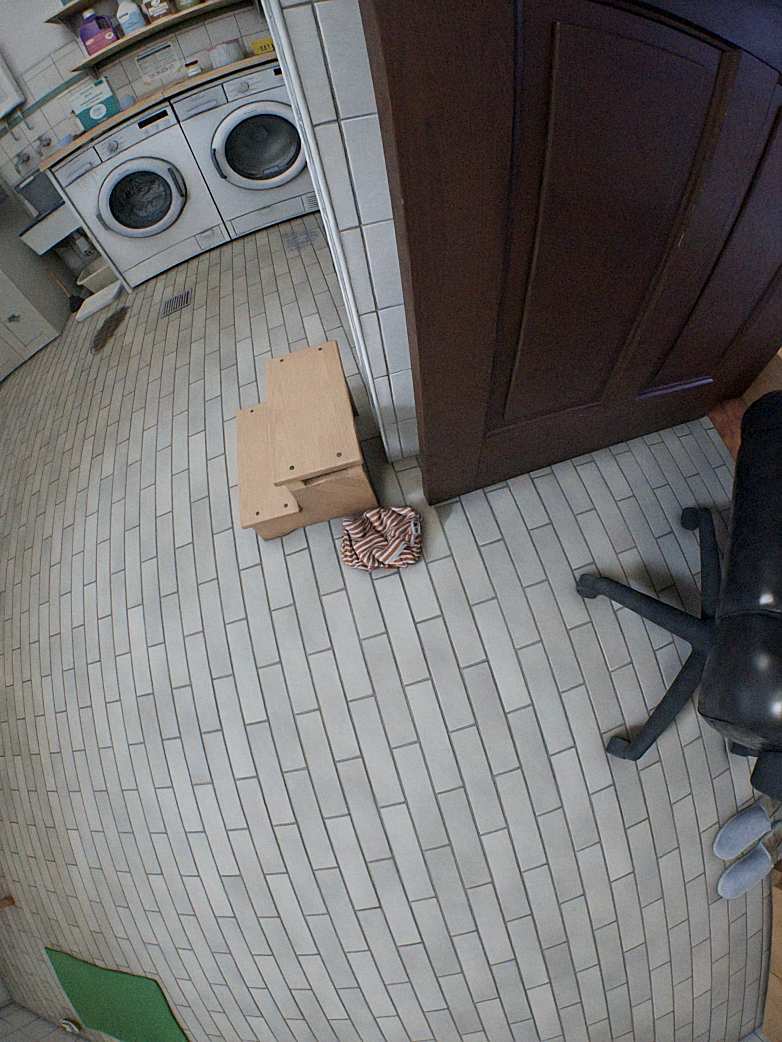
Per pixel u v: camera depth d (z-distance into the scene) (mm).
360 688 823
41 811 781
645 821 638
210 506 1018
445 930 618
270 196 1367
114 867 718
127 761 818
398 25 114
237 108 897
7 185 883
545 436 778
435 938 613
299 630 880
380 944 619
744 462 372
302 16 135
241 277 1389
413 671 822
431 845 695
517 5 93
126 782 799
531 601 836
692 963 453
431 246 330
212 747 813
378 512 904
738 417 905
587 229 335
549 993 510
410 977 578
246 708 835
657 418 842
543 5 91
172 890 693
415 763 759
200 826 751
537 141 232
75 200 961
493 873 656
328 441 719
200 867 714
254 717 827
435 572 884
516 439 757
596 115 194
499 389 612
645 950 508
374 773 761
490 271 375
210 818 756
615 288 431
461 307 419
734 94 116
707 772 644
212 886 695
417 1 93
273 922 656
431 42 130
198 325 1309
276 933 644
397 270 489
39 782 812
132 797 785
